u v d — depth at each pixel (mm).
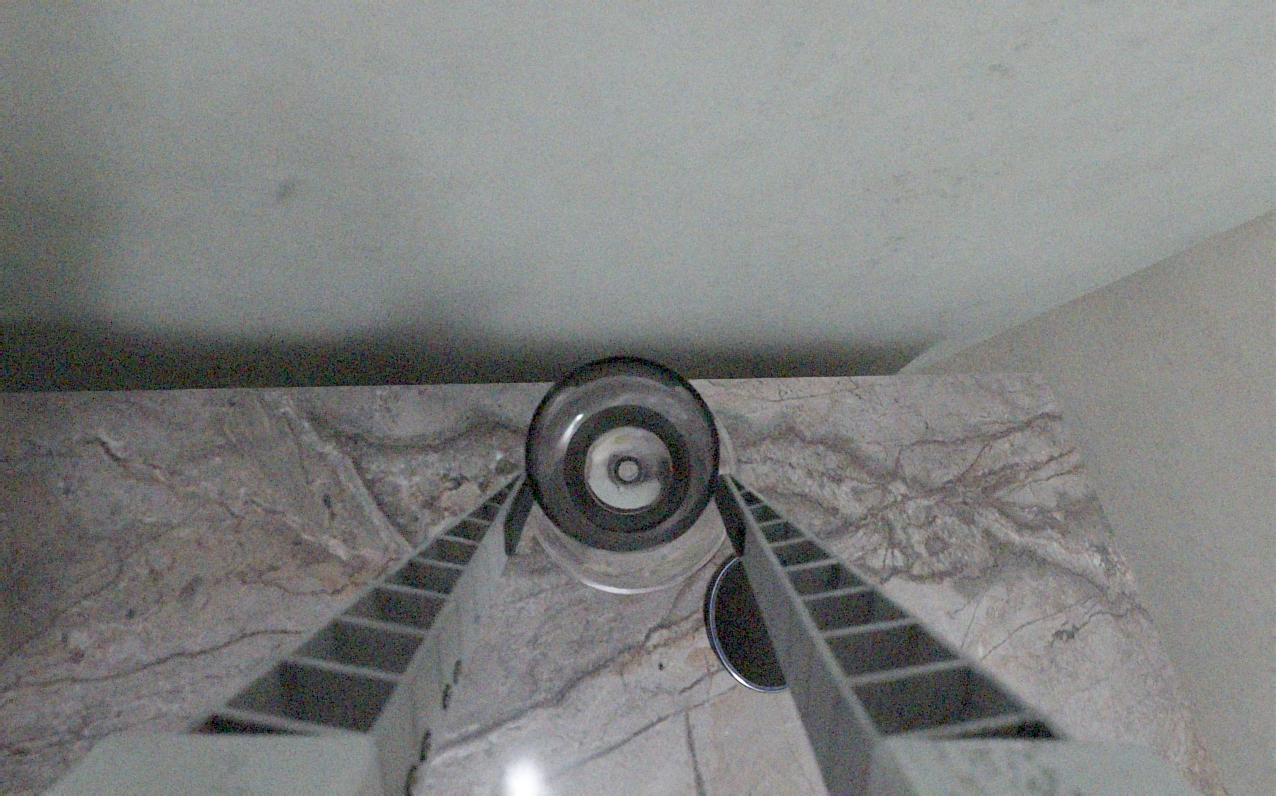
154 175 286
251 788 53
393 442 362
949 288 656
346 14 228
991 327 847
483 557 107
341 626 85
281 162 294
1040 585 544
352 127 281
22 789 248
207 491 314
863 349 830
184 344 450
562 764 332
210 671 287
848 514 484
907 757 56
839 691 70
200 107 255
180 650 285
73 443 299
